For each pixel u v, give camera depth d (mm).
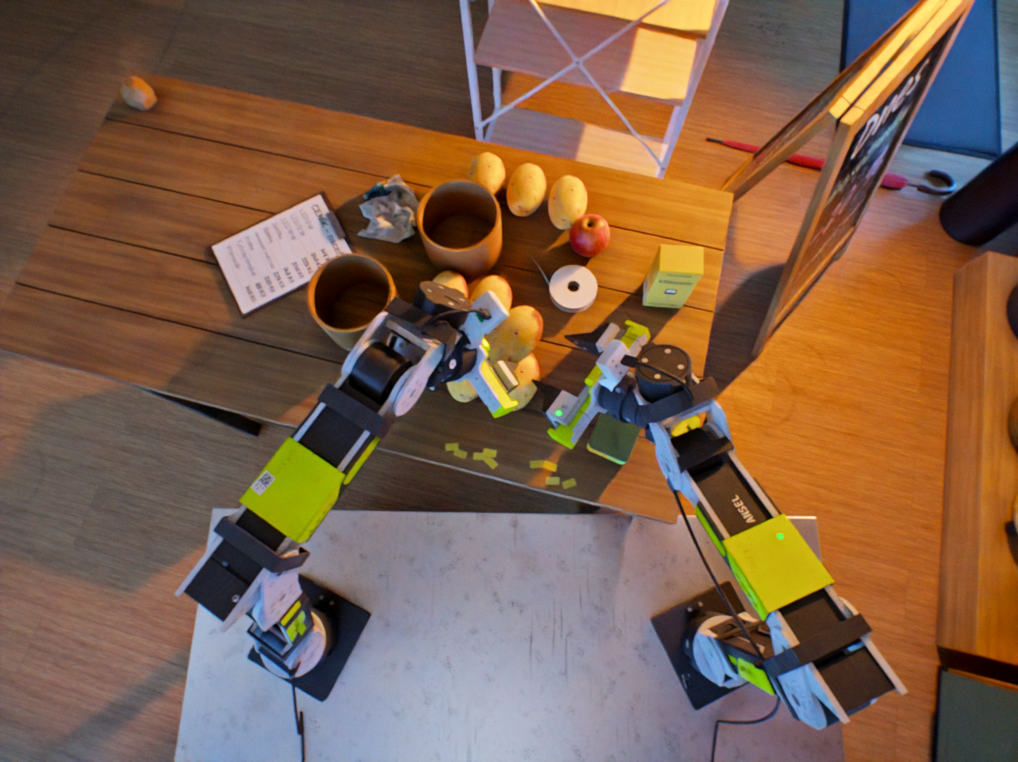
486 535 974
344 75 2260
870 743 1588
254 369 974
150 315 1006
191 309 1007
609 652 920
